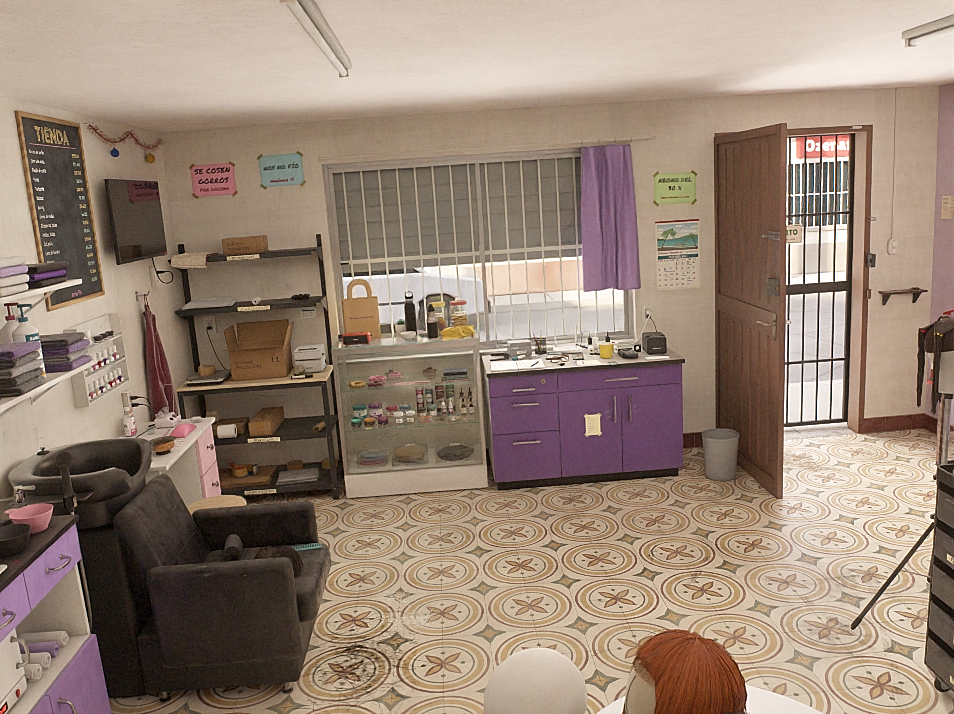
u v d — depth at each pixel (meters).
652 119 5.082
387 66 3.128
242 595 2.833
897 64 3.968
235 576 2.818
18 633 2.694
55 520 2.594
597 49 3.052
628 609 3.484
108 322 3.962
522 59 3.177
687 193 5.185
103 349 3.880
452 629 3.421
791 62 3.707
